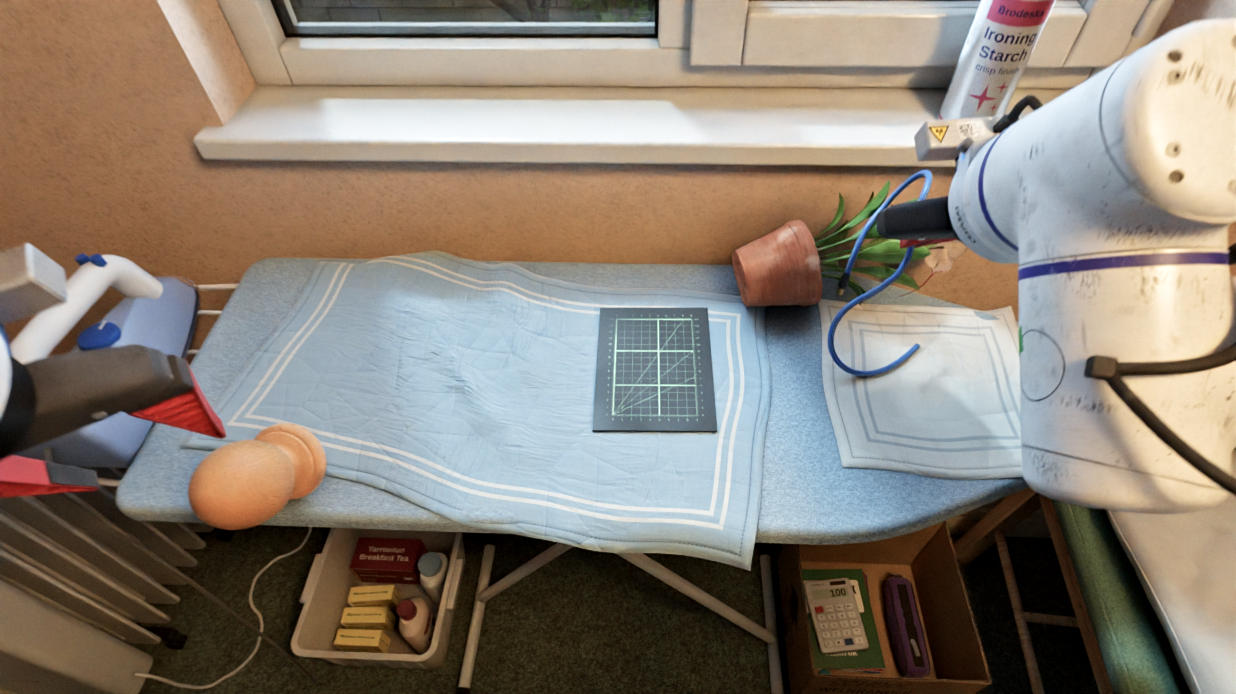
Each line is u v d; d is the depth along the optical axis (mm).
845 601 1396
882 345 772
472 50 816
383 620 1364
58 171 869
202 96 776
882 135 763
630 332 788
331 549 1375
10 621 1010
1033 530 1492
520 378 747
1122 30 740
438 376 752
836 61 782
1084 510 1039
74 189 891
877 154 759
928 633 1374
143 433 720
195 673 1367
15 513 1064
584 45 813
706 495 652
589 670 1356
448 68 834
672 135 772
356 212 899
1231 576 858
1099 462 363
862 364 754
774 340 781
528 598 1452
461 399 726
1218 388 348
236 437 707
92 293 698
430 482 668
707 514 637
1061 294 375
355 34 836
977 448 679
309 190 874
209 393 748
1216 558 879
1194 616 851
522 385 742
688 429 699
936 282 947
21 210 924
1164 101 313
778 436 696
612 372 750
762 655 1367
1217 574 865
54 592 1111
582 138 772
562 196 862
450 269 868
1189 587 872
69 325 672
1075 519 1040
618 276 856
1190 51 313
